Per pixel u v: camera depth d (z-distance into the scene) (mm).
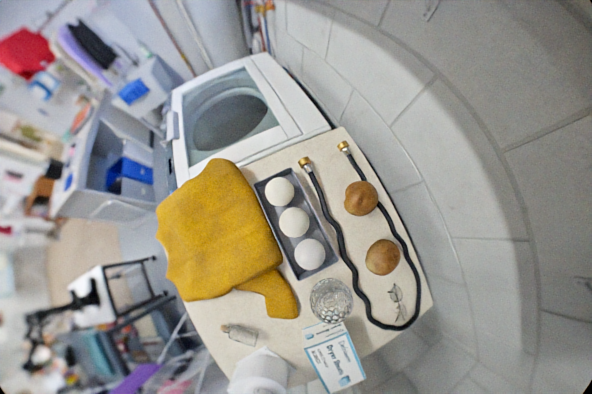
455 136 197
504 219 135
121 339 634
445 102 185
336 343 202
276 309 273
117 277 1000
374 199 282
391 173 442
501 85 81
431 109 221
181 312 1007
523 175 91
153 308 752
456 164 217
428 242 369
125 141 1042
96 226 1185
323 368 184
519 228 106
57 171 396
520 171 95
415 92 235
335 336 211
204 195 274
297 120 451
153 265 1121
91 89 603
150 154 1434
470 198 205
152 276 1087
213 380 518
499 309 128
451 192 250
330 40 358
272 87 506
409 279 293
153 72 788
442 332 334
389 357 403
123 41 551
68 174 441
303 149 385
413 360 322
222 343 248
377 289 290
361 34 256
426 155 286
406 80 238
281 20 496
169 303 1022
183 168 406
